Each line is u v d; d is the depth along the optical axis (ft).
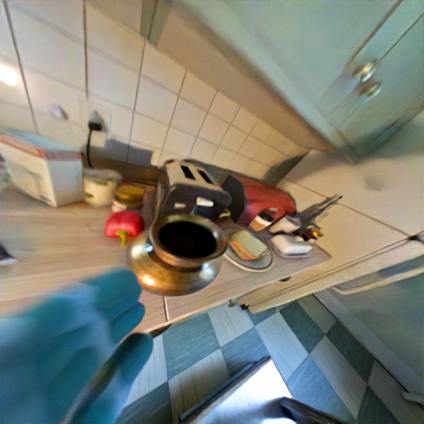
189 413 1.765
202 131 1.812
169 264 0.608
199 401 2.039
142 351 0.222
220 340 2.766
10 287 0.590
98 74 1.172
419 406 3.022
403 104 1.392
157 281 0.572
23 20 0.902
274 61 0.756
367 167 1.937
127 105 1.379
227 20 0.594
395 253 1.657
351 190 2.043
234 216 1.896
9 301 0.555
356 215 1.968
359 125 1.373
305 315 4.000
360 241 1.904
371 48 0.873
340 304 4.344
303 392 2.537
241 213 1.792
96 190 1.090
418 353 3.204
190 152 1.977
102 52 1.096
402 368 3.324
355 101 1.138
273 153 2.534
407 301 3.404
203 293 0.871
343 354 3.412
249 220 1.965
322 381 2.784
